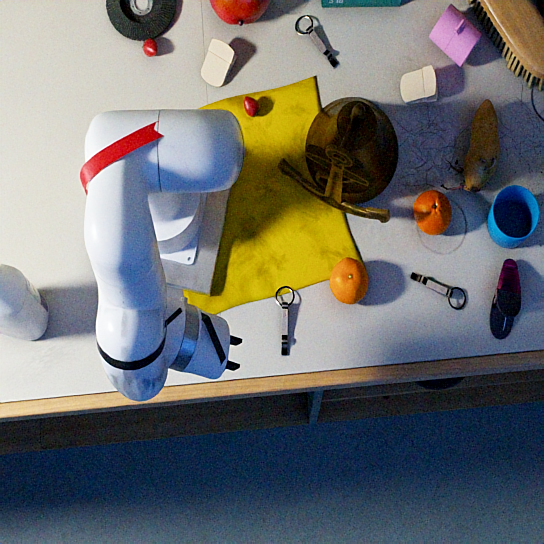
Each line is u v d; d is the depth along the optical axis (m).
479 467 2.518
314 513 2.501
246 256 1.676
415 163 1.703
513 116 1.716
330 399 2.125
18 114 1.717
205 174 1.206
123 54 1.734
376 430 2.533
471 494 2.508
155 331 1.281
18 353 1.651
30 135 1.711
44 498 2.507
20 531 2.494
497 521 2.497
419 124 1.714
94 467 2.519
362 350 1.652
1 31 1.740
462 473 2.516
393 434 2.532
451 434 2.532
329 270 1.672
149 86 1.725
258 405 2.435
